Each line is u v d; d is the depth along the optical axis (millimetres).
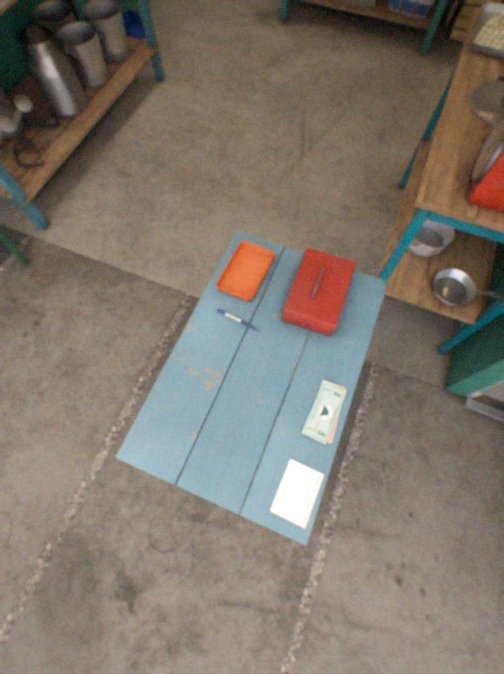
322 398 961
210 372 993
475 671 1321
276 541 1483
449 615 1386
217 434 929
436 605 1399
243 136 2402
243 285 1098
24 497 1545
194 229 2102
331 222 2123
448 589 1419
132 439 923
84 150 2349
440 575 1437
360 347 1023
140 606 1396
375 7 2713
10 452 1617
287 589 1418
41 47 1849
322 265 1033
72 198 2191
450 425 1666
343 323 1052
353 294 1089
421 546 1476
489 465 1599
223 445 918
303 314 972
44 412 1687
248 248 1151
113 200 2186
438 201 1051
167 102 2532
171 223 2118
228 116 2477
